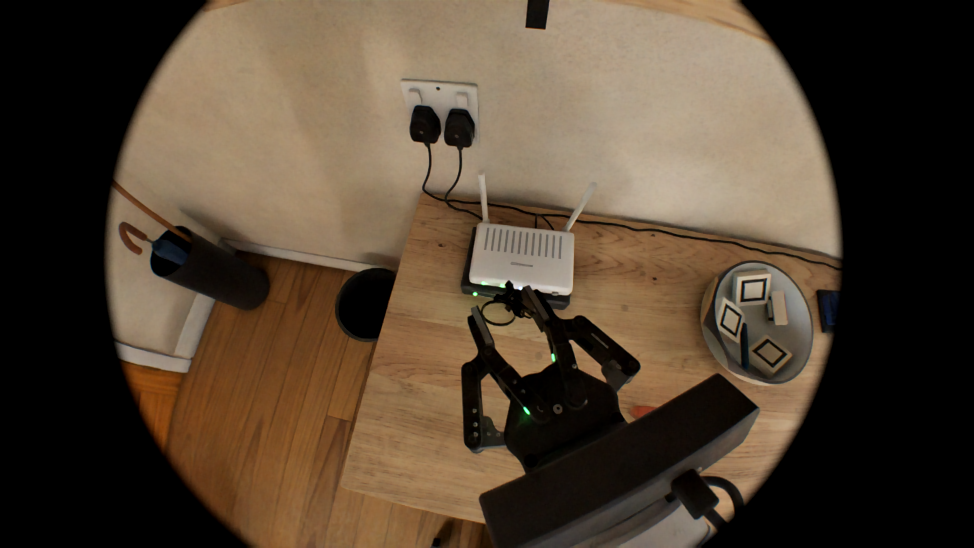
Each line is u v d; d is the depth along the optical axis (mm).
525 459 194
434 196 702
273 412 1235
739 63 329
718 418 120
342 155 670
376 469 513
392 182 735
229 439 1191
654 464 114
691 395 133
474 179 666
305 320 1383
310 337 1353
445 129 495
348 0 357
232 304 1307
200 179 894
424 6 355
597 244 657
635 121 453
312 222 1051
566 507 110
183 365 1274
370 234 1055
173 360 1218
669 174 539
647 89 400
